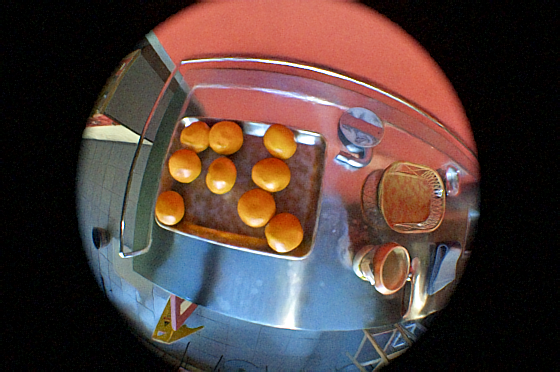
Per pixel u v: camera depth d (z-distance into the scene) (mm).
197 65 350
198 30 225
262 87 353
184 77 360
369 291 301
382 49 203
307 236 291
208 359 1231
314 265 309
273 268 308
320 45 250
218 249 311
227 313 294
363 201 324
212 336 1288
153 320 1278
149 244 309
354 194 325
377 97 347
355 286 303
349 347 1270
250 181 311
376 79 290
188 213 304
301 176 313
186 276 303
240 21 211
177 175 265
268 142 262
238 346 1279
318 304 299
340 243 314
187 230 284
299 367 1236
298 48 272
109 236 1376
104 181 1473
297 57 299
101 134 1172
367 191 326
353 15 153
